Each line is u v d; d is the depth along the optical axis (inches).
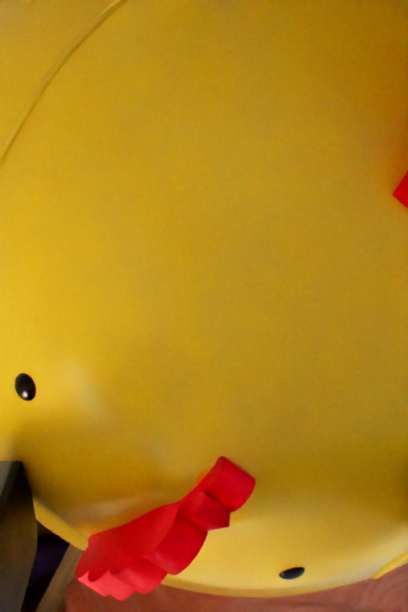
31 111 6.65
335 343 6.22
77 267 6.32
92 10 6.74
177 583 7.72
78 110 6.49
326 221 6.27
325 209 6.27
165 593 68.37
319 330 6.18
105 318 6.24
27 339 6.50
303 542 6.75
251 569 6.95
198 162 6.24
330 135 6.33
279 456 6.07
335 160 6.32
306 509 6.43
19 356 6.57
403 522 7.13
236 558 6.73
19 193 6.56
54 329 6.39
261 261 6.17
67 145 6.46
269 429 6.03
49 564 99.41
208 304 6.11
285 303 6.15
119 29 6.61
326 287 6.23
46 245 6.41
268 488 6.08
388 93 6.51
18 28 6.98
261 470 6.02
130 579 6.11
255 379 6.03
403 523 7.14
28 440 6.78
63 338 6.36
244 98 6.32
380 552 7.37
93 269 6.28
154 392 6.07
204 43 6.46
